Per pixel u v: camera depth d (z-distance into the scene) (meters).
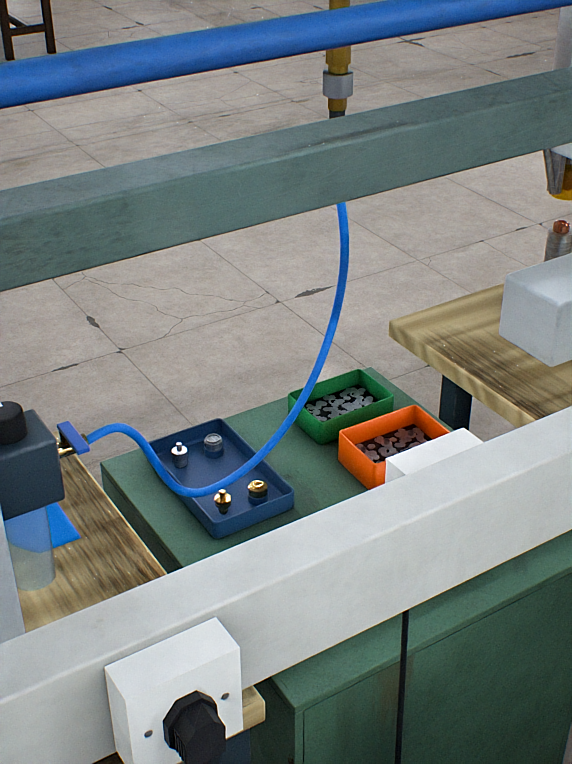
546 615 1.295
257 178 0.601
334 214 3.948
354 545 0.801
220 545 1.305
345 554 0.799
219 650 0.723
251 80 5.341
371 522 0.822
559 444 0.908
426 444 0.923
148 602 0.750
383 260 3.624
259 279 3.506
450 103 0.681
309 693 1.110
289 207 0.623
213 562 0.784
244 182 0.597
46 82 0.518
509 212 3.961
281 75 5.412
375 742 1.215
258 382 2.977
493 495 0.870
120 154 4.473
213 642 0.730
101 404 2.885
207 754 0.717
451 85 5.267
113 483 1.422
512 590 1.238
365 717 1.178
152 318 3.286
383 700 1.182
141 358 3.086
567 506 0.941
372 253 3.670
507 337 1.498
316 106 4.998
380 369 3.034
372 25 0.607
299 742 1.129
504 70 5.479
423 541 0.846
